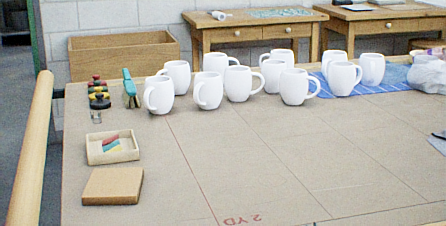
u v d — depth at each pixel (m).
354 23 3.667
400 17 3.689
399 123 1.626
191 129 1.609
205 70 2.028
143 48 3.352
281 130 1.588
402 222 1.084
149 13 3.786
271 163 1.370
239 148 1.466
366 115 1.699
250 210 1.145
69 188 1.255
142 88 2.027
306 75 1.782
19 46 7.237
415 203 1.157
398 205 1.151
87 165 1.376
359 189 1.226
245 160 1.390
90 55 3.280
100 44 3.735
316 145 1.476
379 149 1.441
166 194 1.221
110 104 1.820
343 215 1.117
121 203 1.176
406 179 1.268
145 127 1.632
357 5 3.889
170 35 3.636
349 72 1.840
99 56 3.297
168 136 1.559
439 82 1.876
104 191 1.192
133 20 3.773
